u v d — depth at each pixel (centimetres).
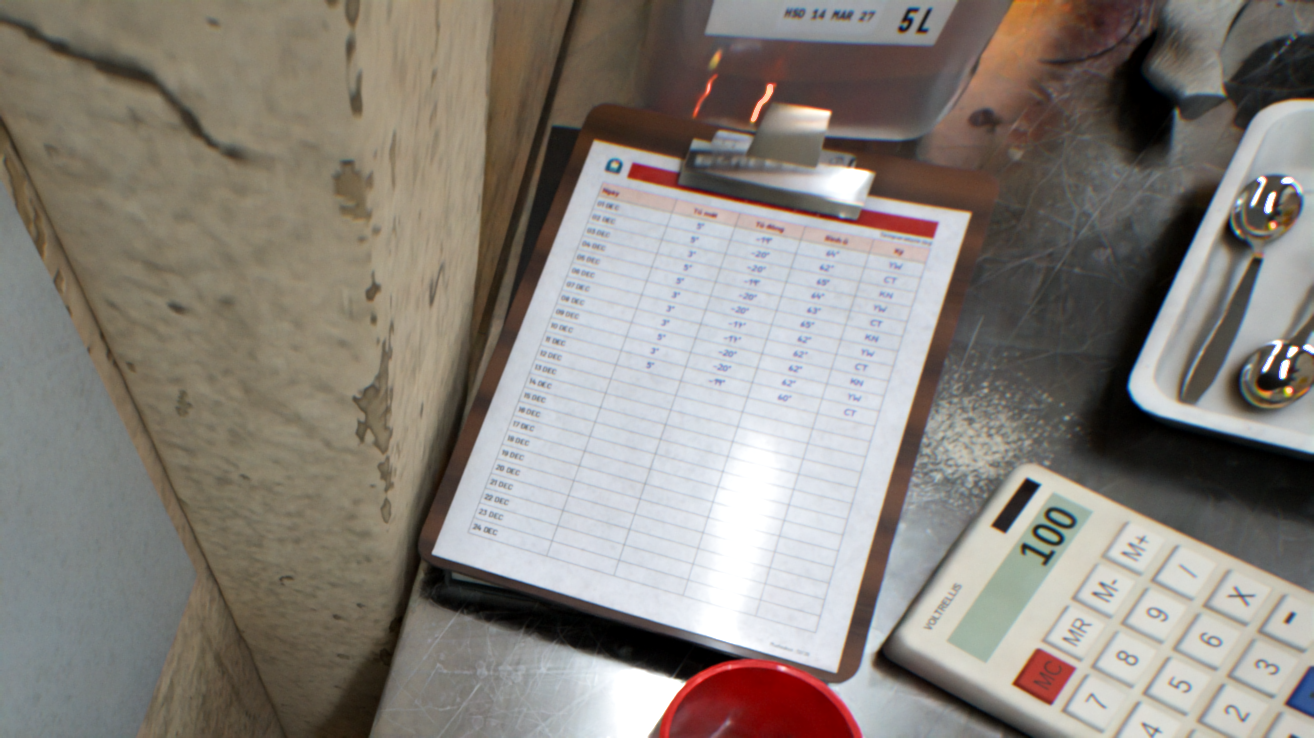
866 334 52.3
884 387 51.2
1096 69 60.3
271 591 56.4
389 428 39.6
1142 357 51.5
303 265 31.7
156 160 29.6
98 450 39.6
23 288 32.5
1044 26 61.5
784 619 47.2
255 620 61.4
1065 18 61.6
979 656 47.0
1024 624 47.5
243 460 43.6
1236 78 59.4
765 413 51.0
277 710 79.0
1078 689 46.3
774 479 49.7
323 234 30.3
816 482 49.6
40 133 30.1
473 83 40.2
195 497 48.2
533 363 52.5
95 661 43.8
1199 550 48.7
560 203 56.0
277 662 67.8
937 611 47.7
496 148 128.7
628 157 56.8
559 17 161.6
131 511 43.8
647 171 56.4
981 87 60.4
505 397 51.9
